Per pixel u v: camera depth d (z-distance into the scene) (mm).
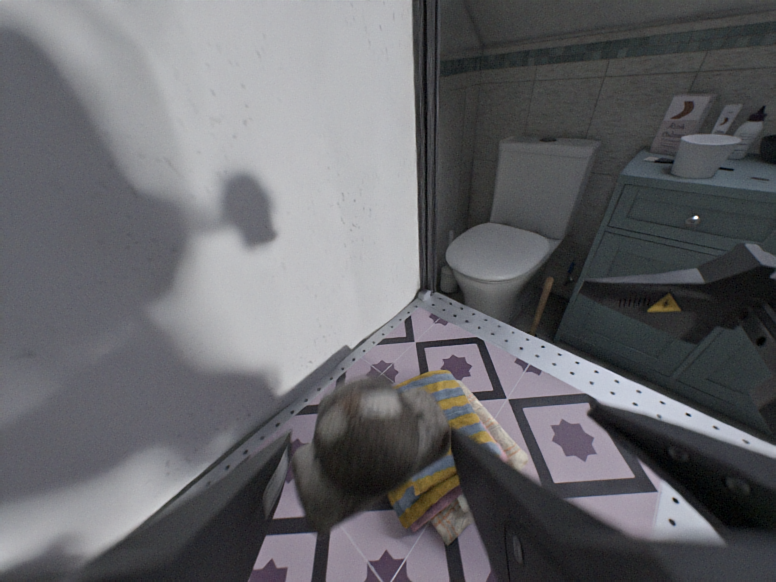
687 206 801
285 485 347
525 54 1157
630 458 335
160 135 217
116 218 219
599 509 301
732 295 156
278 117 274
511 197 1322
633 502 303
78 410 248
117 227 222
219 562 66
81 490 273
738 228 754
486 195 1588
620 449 343
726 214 757
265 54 248
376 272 476
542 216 1267
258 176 278
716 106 892
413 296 600
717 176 776
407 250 519
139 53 194
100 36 180
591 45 1015
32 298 203
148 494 326
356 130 345
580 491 315
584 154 1048
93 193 205
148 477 319
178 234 250
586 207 1278
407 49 356
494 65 1252
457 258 1157
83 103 186
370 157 375
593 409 119
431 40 346
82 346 234
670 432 103
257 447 389
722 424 356
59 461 251
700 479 109
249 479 78
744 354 877
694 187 762
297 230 334
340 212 378
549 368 442
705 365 957
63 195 196
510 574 73
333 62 296
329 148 331
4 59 160
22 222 188
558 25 1030
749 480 90
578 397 399
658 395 393
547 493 71
